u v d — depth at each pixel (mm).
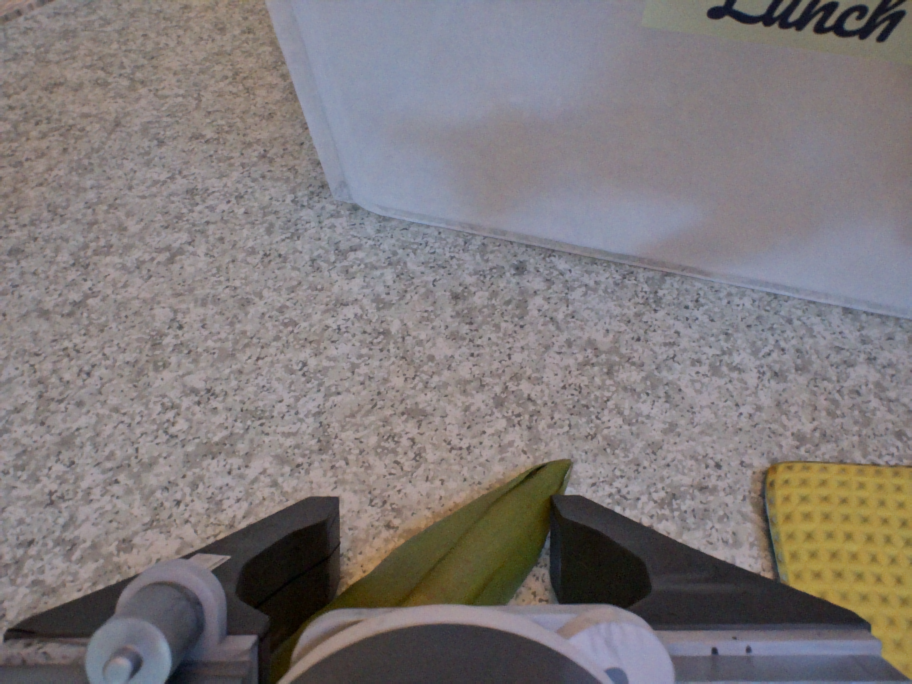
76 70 335
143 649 89
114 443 214
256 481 208
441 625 76
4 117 311
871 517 196
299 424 221
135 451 213
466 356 240
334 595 176
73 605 115
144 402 224
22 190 282
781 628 108
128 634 89
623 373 239
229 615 111
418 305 254
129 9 372
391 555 173
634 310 257
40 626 107
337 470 212
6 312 244
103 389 226
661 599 118
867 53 170
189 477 208
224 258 264
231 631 106
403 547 174
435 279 262
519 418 226
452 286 260
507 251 273
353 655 74
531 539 176
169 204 281
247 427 220
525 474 191
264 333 243
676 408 231
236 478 209
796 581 188
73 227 270
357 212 283
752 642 104
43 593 186
